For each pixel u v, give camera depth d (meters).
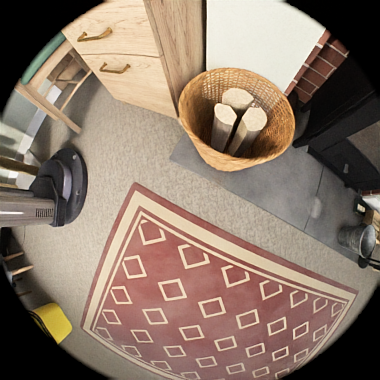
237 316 0.545
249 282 0.567
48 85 0.664
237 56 0.363
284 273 0.559
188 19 0.240
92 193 0.662
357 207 0.522
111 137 0.692
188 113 0.424
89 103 0.742
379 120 0.183
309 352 0.455
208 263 0.590
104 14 0.155
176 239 0.610
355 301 0.481
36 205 0.400
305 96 0.595
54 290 0.607
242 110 0.410
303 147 0.610
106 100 0.732
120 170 0.666
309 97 0.582
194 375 0.490
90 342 0.549
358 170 0.376
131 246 0.615
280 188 0.595
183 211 0.622
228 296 0.564
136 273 0.599
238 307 0.553
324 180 0.584
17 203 0.309
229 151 0.612
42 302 0.597
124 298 0.584
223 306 0.558
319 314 0.500
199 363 0.507
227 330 0.536
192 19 0.250
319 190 0.581
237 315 0.546
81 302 0.592
